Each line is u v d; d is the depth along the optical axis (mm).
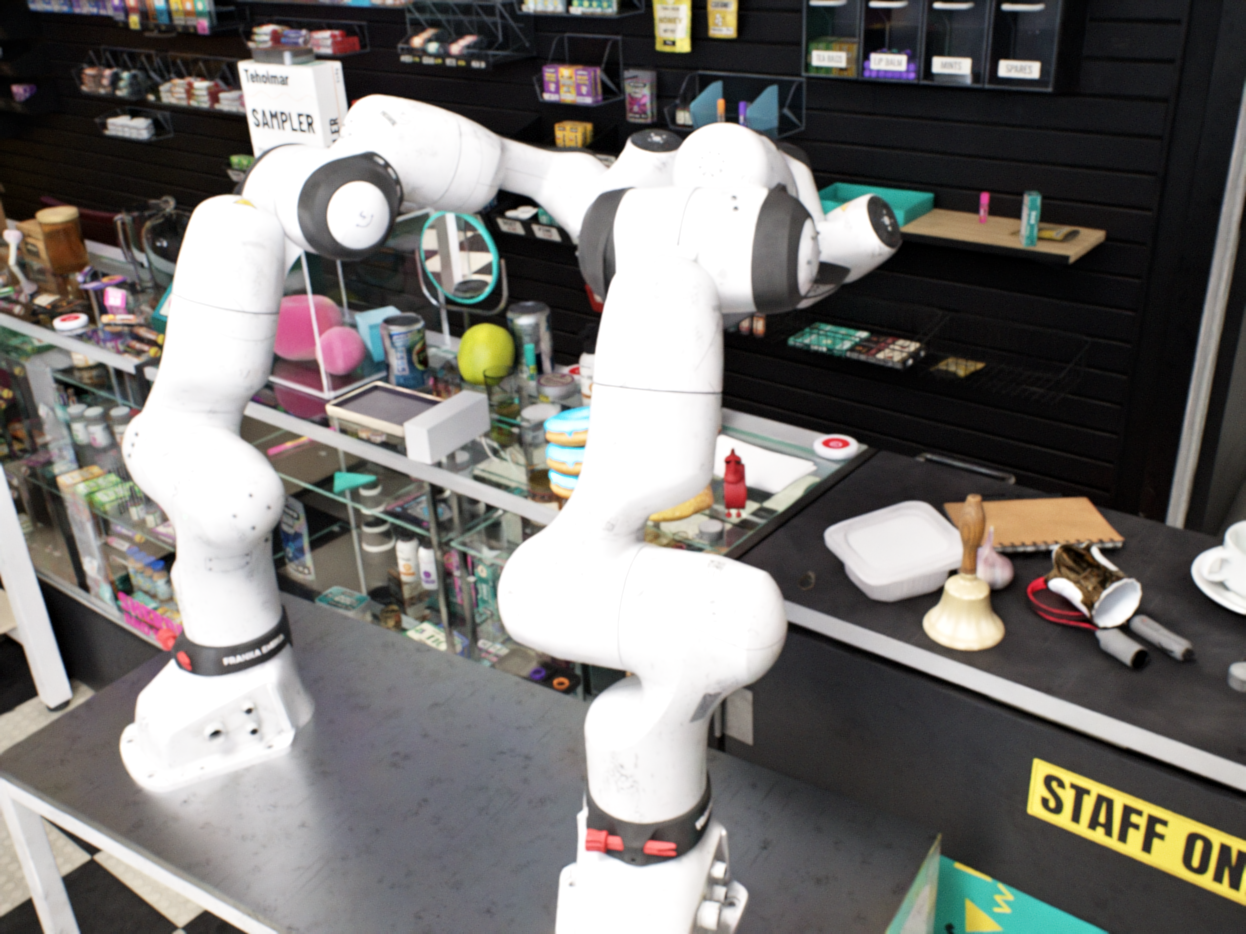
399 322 1931
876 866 1222
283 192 1270
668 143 1525
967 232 2743
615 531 1013
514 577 1047
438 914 1193
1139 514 2908
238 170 4396
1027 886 1301
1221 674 1204
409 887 1226
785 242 1023
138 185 5185
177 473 1265
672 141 1531
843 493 1578
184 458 1271
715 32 3083
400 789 1358
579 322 3837
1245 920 1150
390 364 1945
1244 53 2411
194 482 1247
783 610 1014
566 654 1047
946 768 1310
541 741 1420
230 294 1249
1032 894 1301
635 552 1034
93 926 2229
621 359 989
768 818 1289
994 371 2790
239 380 1282
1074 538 1420
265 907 1212
